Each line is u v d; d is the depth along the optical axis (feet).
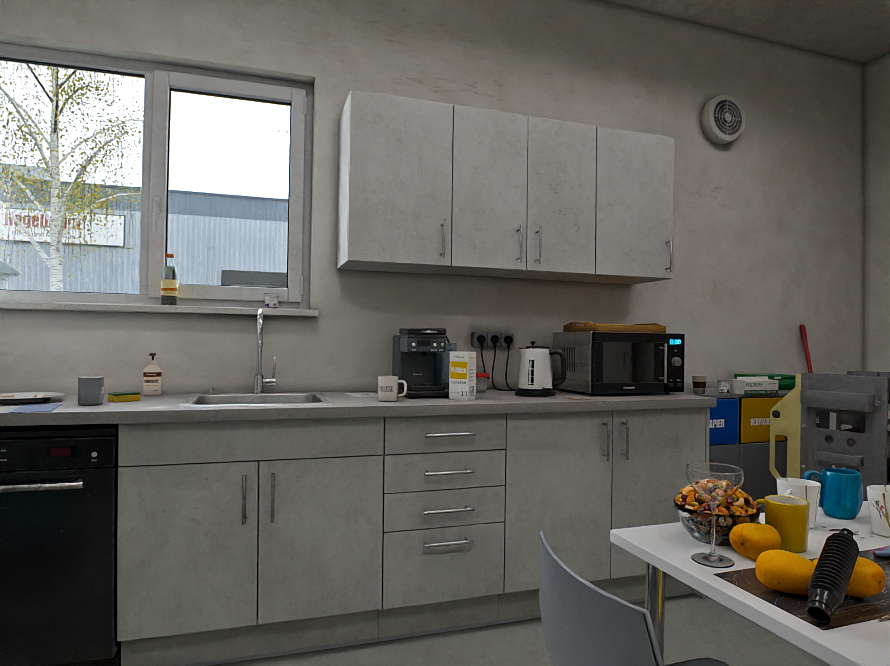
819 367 11.814
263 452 6.603
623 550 8.091
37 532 5.866
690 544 3.853
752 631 7.541
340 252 8.383
